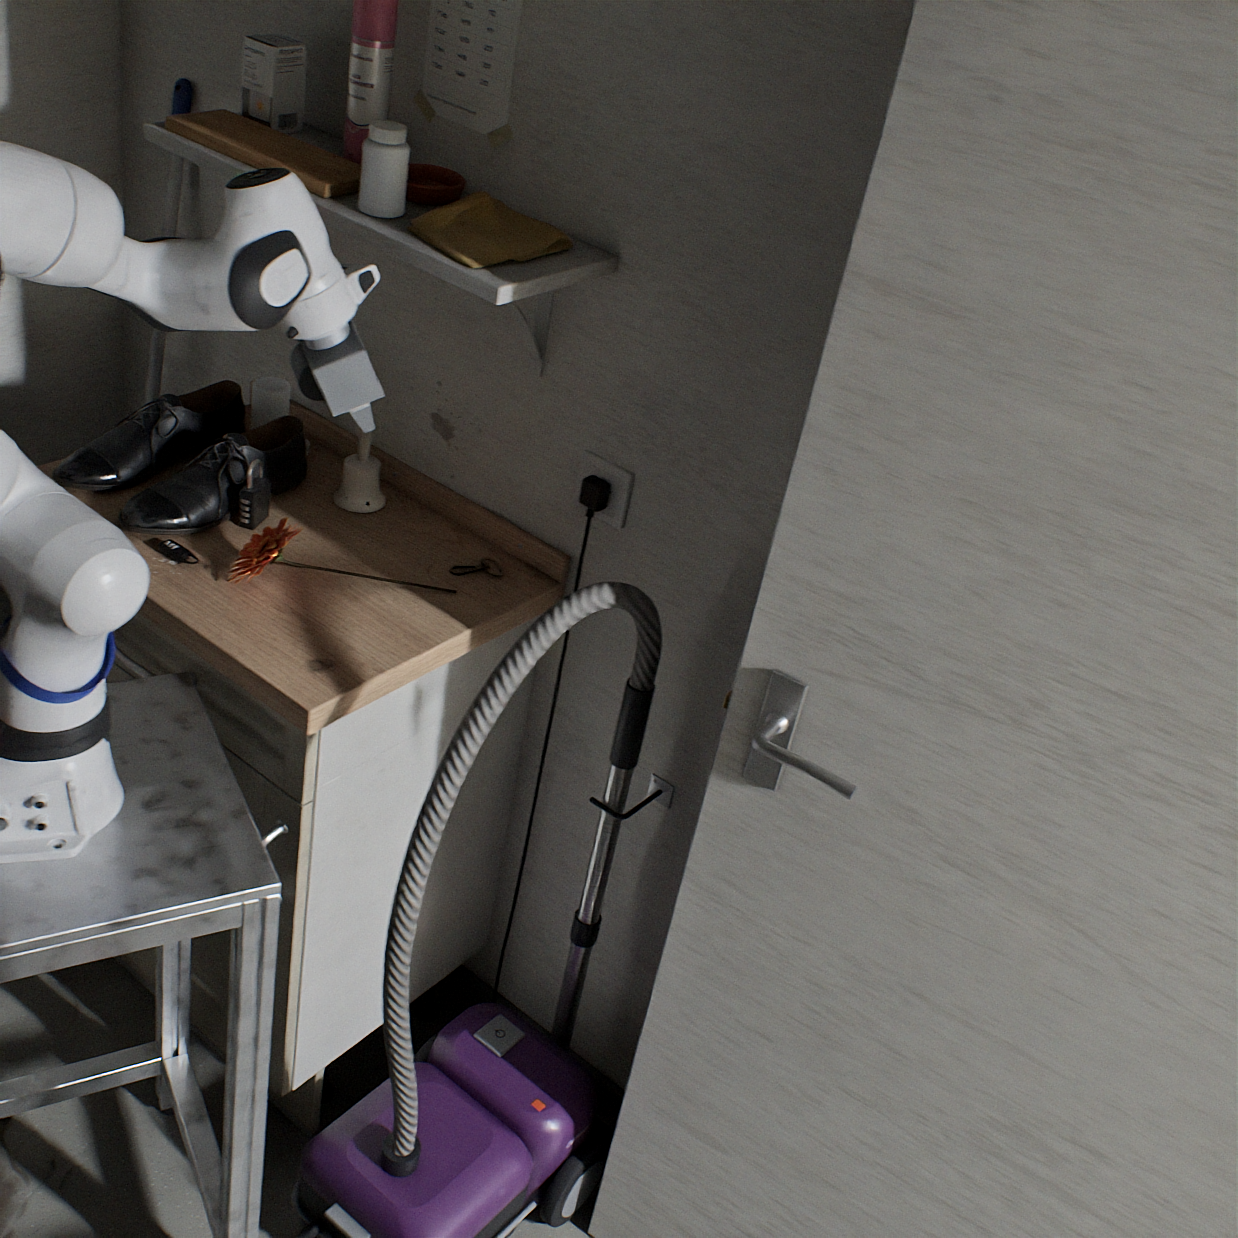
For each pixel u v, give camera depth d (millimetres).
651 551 1870
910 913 1576
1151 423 1235
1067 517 1308
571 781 2119
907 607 1434
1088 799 1404
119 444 2003
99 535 1330
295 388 2222
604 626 1970
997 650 1398
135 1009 2345
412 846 1586
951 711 1452
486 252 1648
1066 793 1415
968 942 1548
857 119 1493
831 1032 1707
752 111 1566
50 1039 2270
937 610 1417
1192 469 1231
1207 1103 1461
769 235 1604
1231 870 1351
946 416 1335
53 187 1203
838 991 1677
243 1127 1710
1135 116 1151
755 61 1544
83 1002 2340
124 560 1329
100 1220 2029
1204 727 1312
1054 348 1257
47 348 2357
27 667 1401
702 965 1783
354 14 1781
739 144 1590
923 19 1213
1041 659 1376
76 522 1334
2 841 1490
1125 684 1338
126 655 1854
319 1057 2104
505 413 1954
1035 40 1171
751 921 1710
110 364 2472
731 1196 1918
